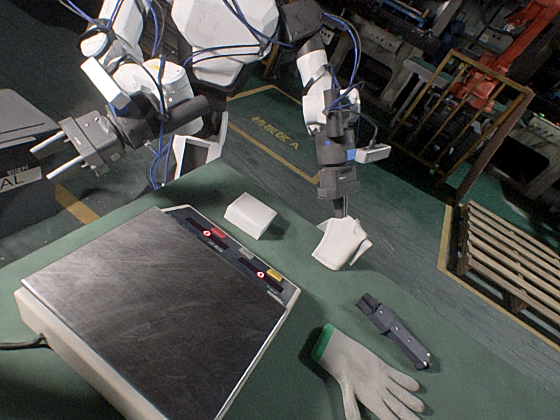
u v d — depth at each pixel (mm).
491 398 652
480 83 3088
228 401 372
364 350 593
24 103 1246
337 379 547
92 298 396
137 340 381
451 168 3290
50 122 1225
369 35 4255
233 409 464
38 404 390
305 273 705
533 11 2627
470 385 656
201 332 416
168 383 361
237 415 460
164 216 530
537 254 2926
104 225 601
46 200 1421
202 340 409
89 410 403
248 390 489
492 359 732
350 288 723
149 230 499
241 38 837
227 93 980
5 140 1085
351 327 647
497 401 653
